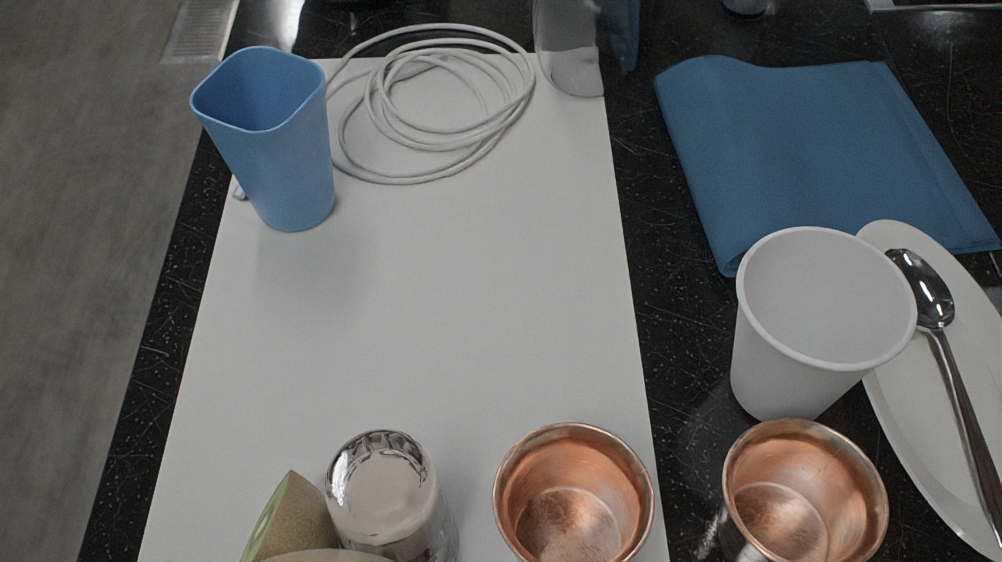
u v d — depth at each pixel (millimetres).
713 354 456
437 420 432
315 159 472
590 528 394
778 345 353
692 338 462
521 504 396
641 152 552
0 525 1319
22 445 1403
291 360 456
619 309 473
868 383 424
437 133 564
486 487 409
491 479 412
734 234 474
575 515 398
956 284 467
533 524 396
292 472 369
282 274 493
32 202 1745
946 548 389
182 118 1896
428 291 483
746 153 502
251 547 362
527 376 447
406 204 525
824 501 391
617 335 462
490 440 425
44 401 1454
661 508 401
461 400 439
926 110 572
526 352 456
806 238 396
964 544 390
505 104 575
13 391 1467
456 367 451
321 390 444
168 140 1852
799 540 391
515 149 553
